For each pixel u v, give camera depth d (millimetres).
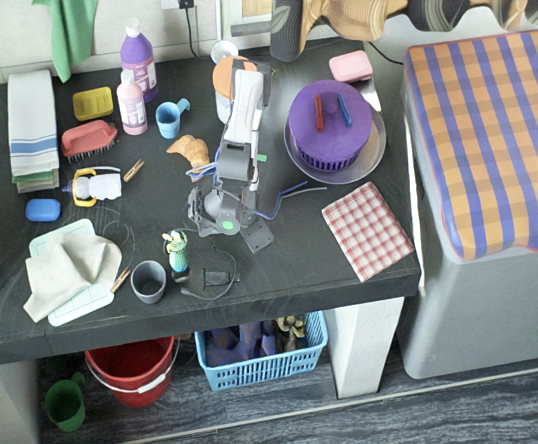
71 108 2409
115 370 2853
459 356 2705
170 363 2738
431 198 2292
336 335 2744
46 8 2261
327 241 2209
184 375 2853
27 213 2212
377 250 2191
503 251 2197
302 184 2289
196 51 2485
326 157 2218
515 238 2142
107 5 2290
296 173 2311
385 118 2907
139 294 2052
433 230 2310
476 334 2591
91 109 2403
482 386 2897
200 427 2767
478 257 2168
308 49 2525
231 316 2169
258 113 2001
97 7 2290
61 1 2218
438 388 2841
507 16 2387
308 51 2521
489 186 2165
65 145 2275
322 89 2311
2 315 2097
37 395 2798
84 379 2781
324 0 2361
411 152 2442
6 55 2366
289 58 2350
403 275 2164
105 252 2179
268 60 2503
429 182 2295
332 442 2800
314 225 2232
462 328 2537
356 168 2317
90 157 2328
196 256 2183
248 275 2159
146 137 2363
